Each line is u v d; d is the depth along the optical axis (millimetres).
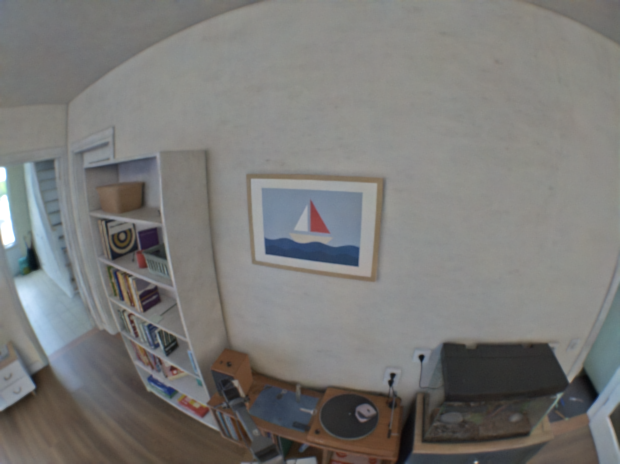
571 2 369
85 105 1549
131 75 1283
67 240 2022
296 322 1278
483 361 835
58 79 1088
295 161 1076
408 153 927
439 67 801
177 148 1266
